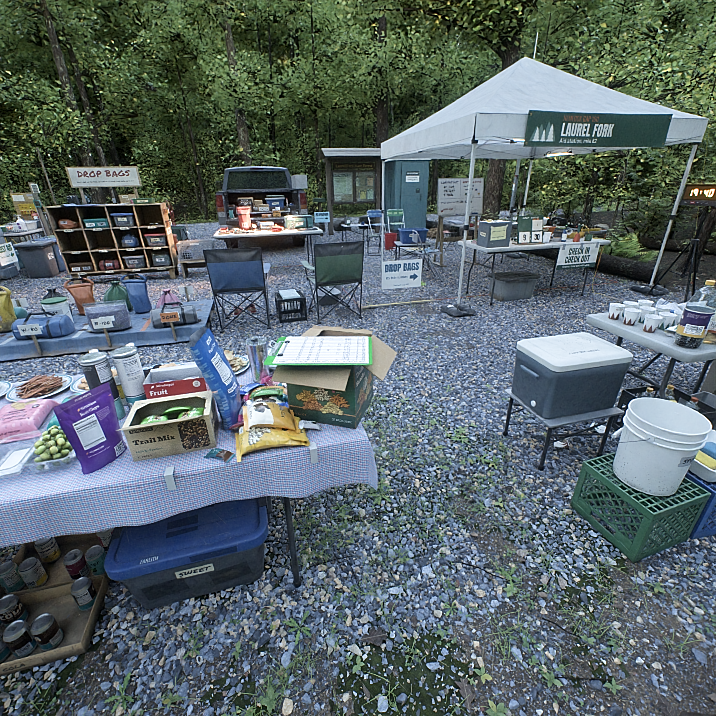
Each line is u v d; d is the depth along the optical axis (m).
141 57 19.120
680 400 2.466
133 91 18.210
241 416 1.253
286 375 1.131
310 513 1.838
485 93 4.855
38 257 6.750
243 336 4.033
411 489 1.983
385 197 12.401
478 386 2.949
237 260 3.771
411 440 2.361
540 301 5.019
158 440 1.093
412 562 1.593
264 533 1.402
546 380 1.914
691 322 1.708
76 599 1.391
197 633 1.360
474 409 2.660
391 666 1.256
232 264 3.779
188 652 1.293
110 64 19.427
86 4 25.839
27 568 1.466
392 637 1.339
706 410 2.160
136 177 6.166
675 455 1.441
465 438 2.342
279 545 1.681
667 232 4.955
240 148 17.234
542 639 1.320
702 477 1.617
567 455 2.203
